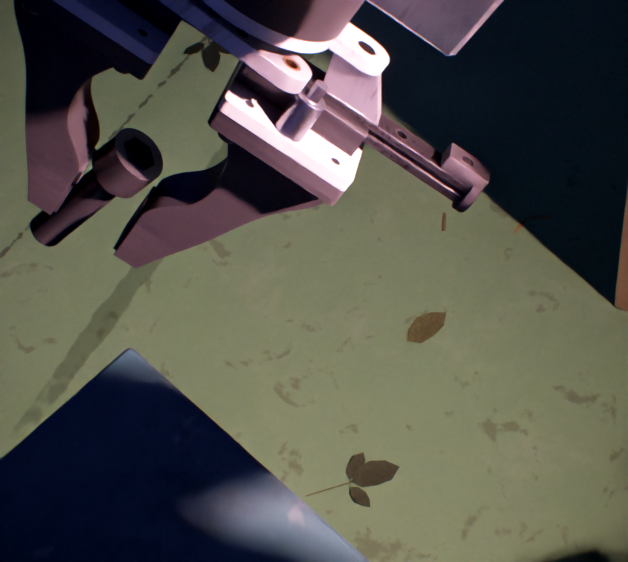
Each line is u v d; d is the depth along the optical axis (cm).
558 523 152.6
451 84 185.8
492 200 175.5
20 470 75.8
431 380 163.4
